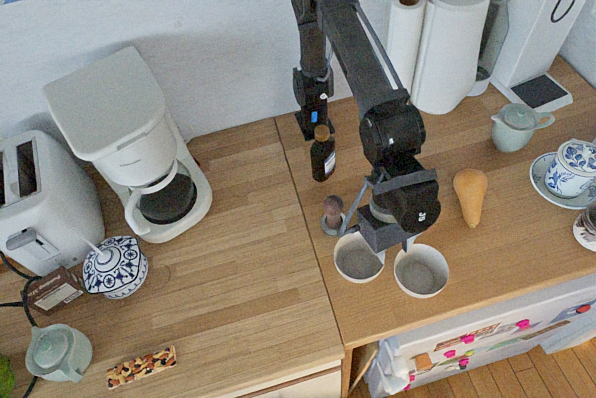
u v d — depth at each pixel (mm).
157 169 703
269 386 852
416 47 859
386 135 489
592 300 907
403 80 907
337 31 557
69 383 714
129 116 648
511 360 1492
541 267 749
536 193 838
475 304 724
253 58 889
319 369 847
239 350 717
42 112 857
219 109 977
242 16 804
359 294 754
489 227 805
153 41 797
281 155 962
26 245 732
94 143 621
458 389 1455
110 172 684
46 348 648
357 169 918
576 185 775
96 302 796
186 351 725
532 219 806
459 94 942
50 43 748
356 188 889
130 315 774
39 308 758
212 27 806
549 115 832
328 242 822
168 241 859
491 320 772
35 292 736
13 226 702
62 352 656
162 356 708
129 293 792
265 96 983
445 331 762
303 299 759
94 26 744
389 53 877
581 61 1018
